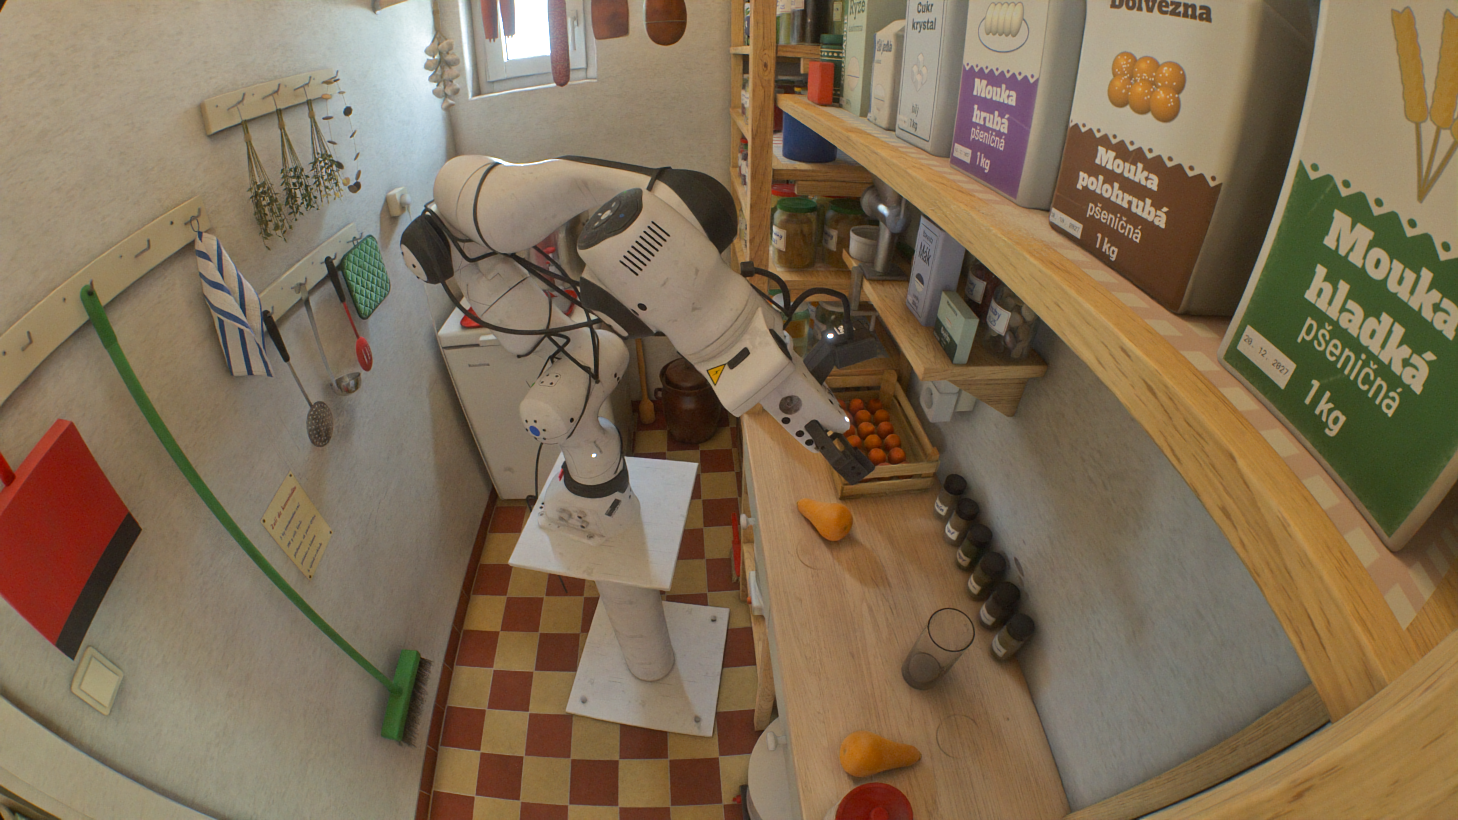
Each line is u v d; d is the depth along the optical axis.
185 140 0.489
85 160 0.286
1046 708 0.631
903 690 0.705
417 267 0.631
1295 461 0.101
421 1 1.201
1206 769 0.301
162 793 0.324
